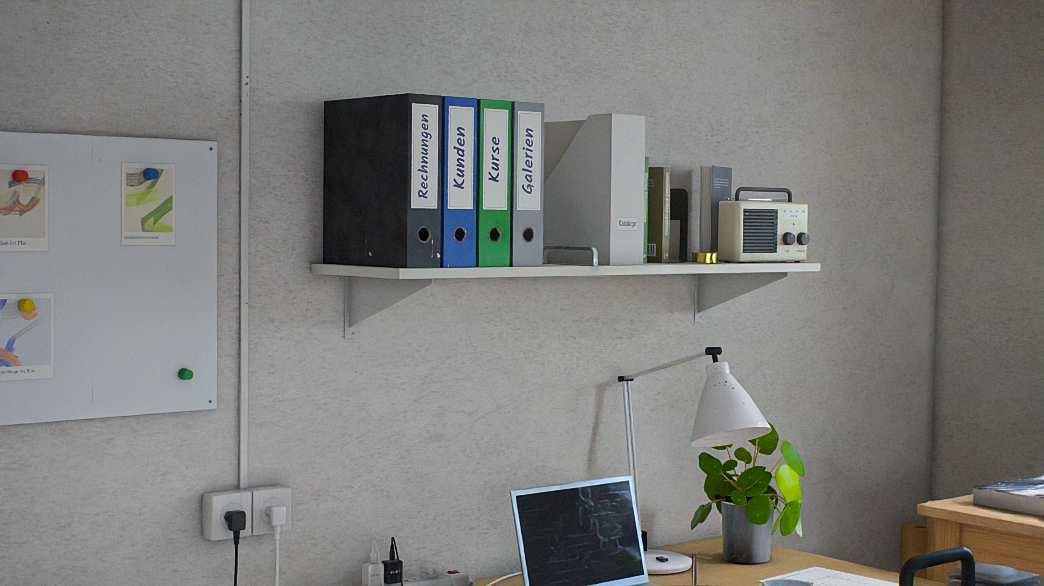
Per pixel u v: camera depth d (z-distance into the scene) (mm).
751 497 3488
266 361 2960
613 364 3545
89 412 2722
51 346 2671
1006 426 4162
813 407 4008
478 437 3301
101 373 2733
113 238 2736
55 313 2674
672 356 3667
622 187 3162
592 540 3153
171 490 2844
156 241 2788
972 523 3366
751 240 3455
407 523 3191
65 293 2684
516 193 2961
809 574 3377
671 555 3452
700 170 3519
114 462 2769
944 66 4291
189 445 2863
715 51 3716
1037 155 4074
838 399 4072
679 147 3651
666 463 3670
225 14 2872
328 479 3062
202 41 2844
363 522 3120
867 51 4086
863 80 4081
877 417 4182
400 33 3126
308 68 2991
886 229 4171
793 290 3937
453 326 3245
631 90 3544
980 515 3352
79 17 2691
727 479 3502
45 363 2665
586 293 3482
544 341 3408
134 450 2793
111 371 2745
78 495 2728
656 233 3357
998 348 4176
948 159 4287
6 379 2622
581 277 3470
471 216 2893
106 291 2732
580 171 3212
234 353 2915
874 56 4106
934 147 4293
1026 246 4104
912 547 4092
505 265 2951
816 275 3992
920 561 1523
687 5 3648
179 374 2825
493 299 3311
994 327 4184
